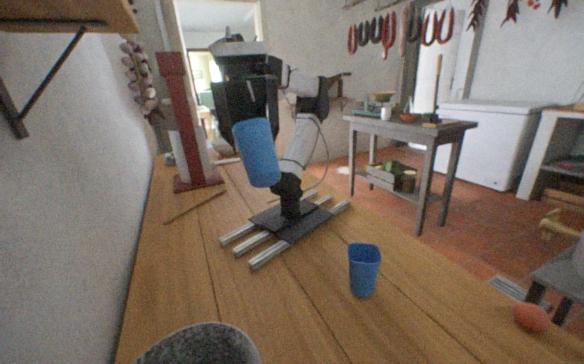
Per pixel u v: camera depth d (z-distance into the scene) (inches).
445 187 75.27
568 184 91.70
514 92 105.22
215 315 19.36
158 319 19.35
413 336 16.85
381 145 168.08
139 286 22.72
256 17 112.58
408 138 70.75
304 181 43.44
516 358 15.19
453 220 83.09
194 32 248.33
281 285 21.77
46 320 12.28
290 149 28.41
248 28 250.67
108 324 18.52
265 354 16.36
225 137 17.96
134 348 17.30
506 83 107.03
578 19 84.94
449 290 20.16
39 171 14.66
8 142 12.66
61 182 16.80
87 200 20.08
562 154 91.18
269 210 32.38
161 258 26.26
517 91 104.24
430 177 68.26
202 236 29.78
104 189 24.42
